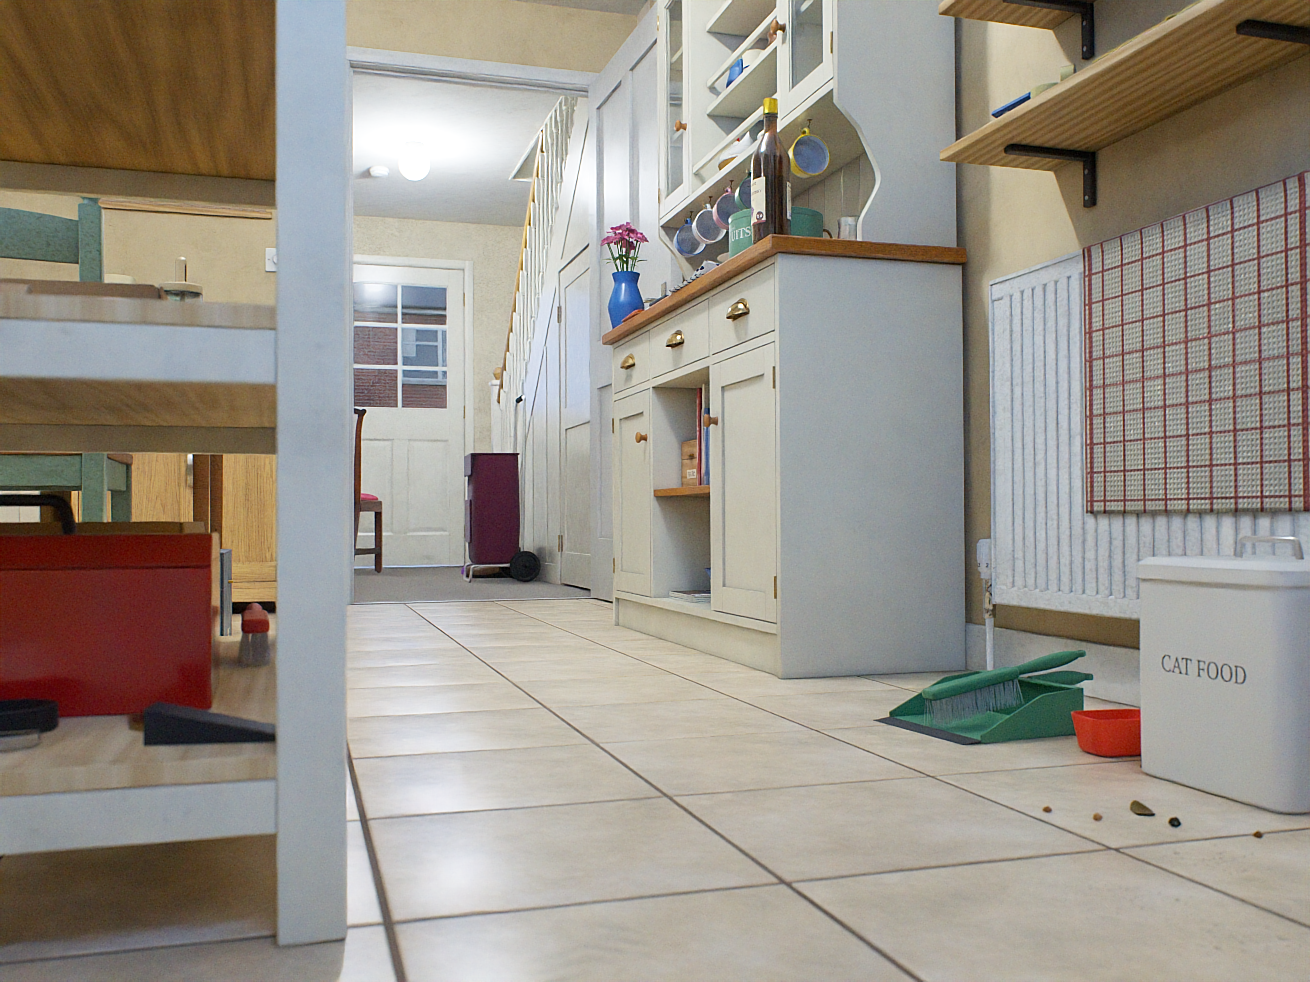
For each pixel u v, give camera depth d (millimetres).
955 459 2415
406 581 6106
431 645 2960
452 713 1913
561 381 5680
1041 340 2068
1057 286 2033
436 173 6923
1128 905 948
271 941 877
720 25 3219
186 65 1335
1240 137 1737
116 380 846
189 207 4251
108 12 1195
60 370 829
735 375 2530
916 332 2393
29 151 1640
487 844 1137
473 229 8094
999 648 2305
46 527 1248
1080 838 1147
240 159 1682
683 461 3120
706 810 1265
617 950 855
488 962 833
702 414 2899
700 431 2926
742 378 2490
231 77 1372
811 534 2318
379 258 7891
